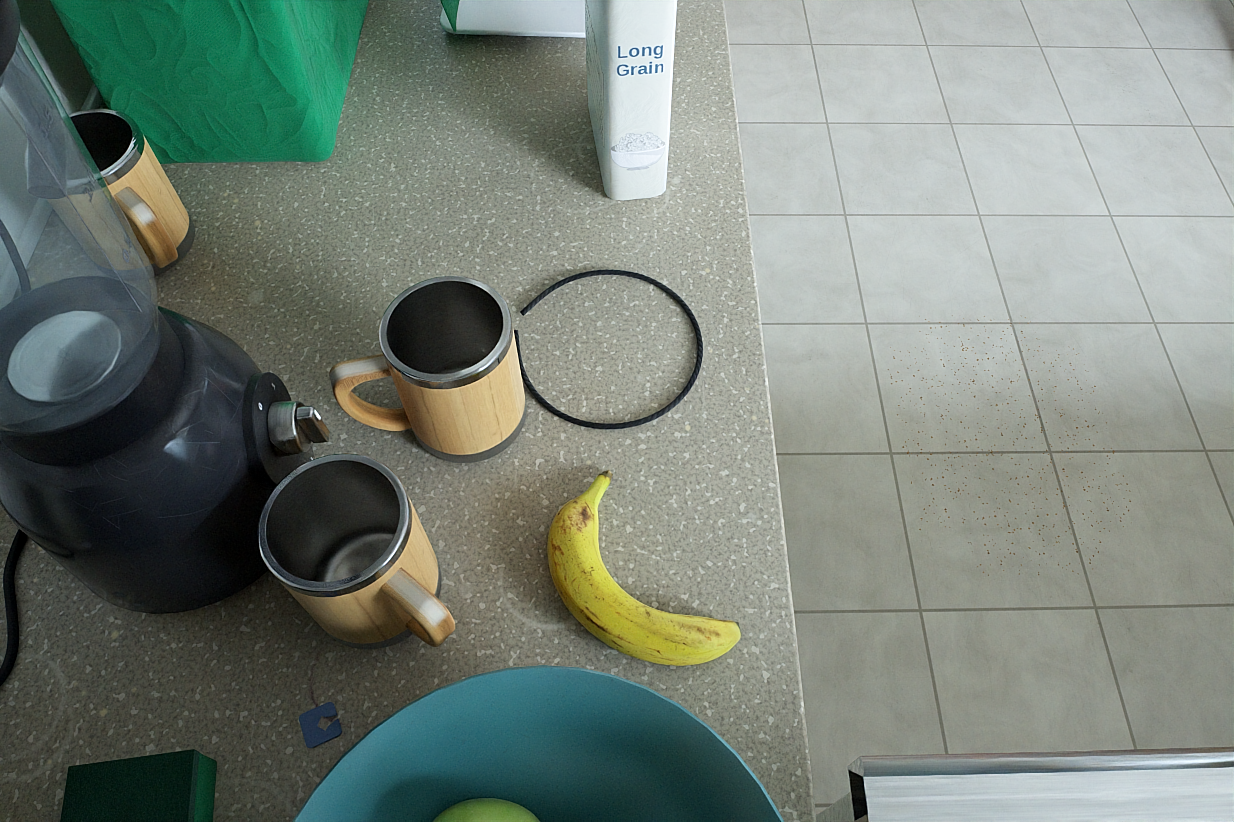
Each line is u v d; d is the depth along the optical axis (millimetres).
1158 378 1757
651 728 478
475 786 492
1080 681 1439
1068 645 1470
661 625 539
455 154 794
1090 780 518
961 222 1976
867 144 2107
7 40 309
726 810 462
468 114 822
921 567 1543
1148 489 1625
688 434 642
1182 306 1855
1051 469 1647
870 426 1694
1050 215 1990
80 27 663
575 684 480
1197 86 2237
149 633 561
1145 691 1430
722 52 873
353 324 693
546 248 735
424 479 621
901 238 1949
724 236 744
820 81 2228
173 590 532
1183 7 2417
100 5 650
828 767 1368
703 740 463
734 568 588
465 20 869
